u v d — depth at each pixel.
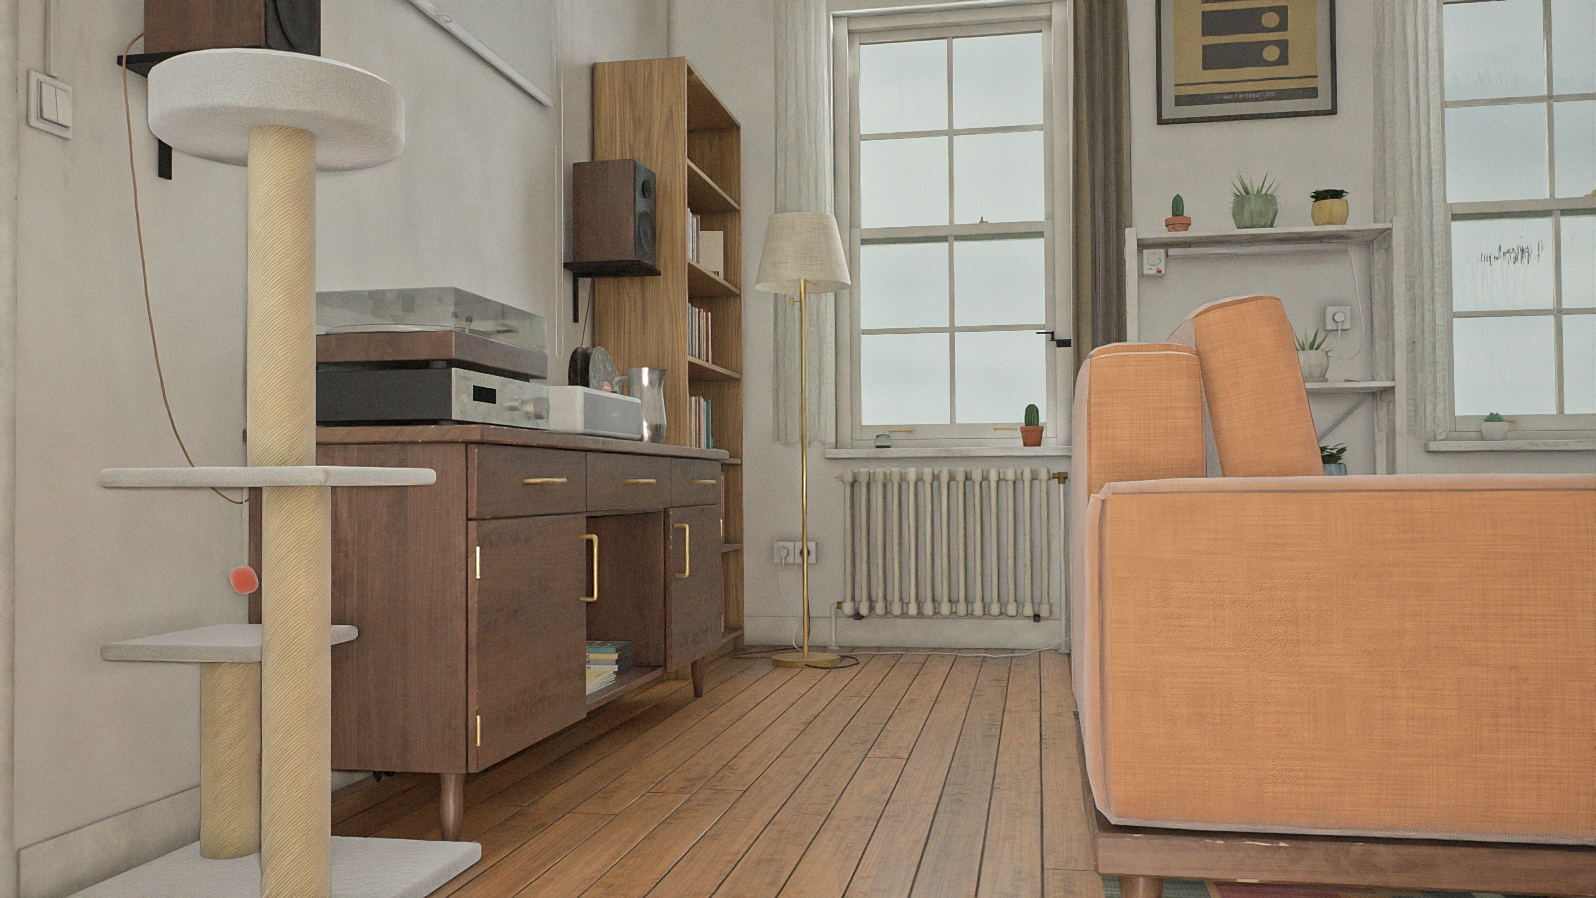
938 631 4.895
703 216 4.960
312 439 1.830
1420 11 4.527
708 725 3.339
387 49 2.903
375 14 2.852
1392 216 4.516
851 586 4.831
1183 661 1.502
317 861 1.781
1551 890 1.431
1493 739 1.438
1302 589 1.478
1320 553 1.476
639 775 2.766
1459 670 1.445
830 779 2.715
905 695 3.792
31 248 1.867
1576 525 1.430
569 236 4.024
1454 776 1.446
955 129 5.060
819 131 4.902
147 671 2.099
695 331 4.502
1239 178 4.737
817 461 4.999
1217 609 1.495
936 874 2.047
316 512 1.790
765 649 4.886
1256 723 1.485
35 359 1.872
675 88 4.176
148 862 2.041
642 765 2.865
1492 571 1.443
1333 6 4.669
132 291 2.074
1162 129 4.790
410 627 2.177
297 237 1.809
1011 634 4.845
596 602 3.327
